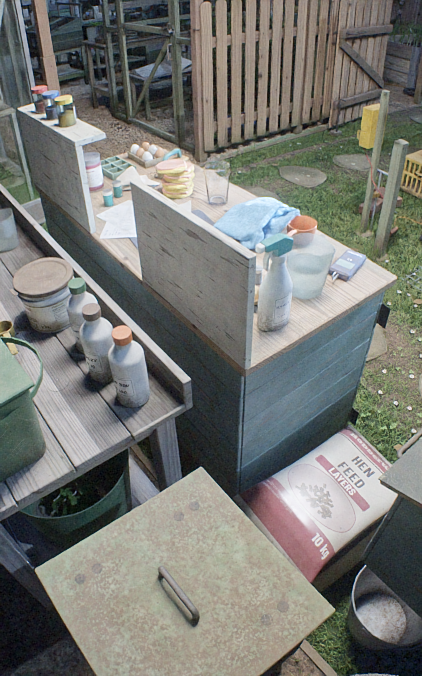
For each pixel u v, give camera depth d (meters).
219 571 0.898
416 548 0.846
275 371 1.235
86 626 0.815
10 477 0.898
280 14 3.515
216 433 1.430
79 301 1.050
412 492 0.781
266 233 1.473
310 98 4.260
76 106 5.413
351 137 4.409
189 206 1.631
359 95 4.437
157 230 1.144
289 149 4.203
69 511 1.413
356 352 1.502
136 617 0.830
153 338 1.506
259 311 1.158
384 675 0.646
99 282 1.708
